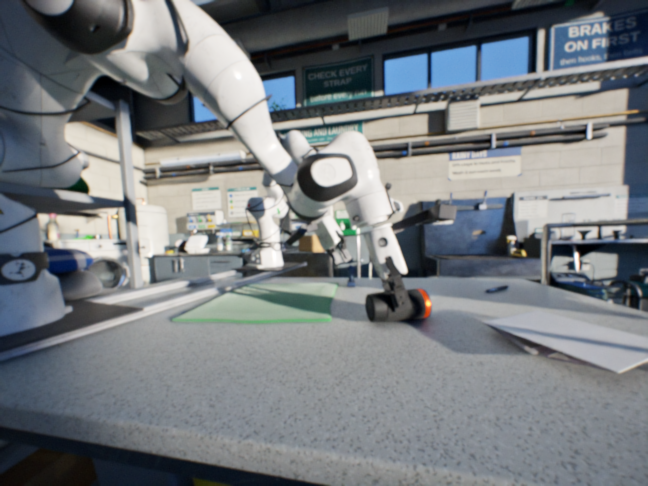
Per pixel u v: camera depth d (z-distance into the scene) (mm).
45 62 317
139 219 2799
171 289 771
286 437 183
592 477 147
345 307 519
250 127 383
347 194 387
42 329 371
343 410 210
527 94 2456
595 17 2301
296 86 2912
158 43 308
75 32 263
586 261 2359
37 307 388
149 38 305
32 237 392
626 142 2263
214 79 312
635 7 2238
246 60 333
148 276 2872
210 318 457
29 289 382
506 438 177
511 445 171
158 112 3311
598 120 2293
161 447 197
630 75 2147
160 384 256
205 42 301
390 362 288
